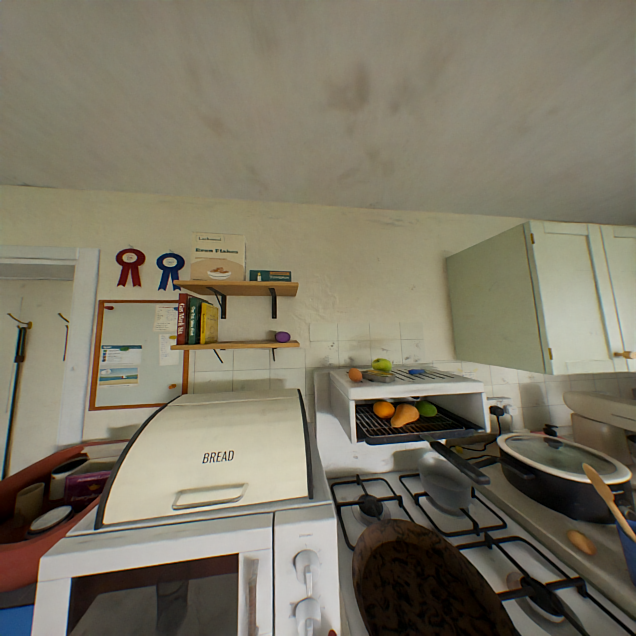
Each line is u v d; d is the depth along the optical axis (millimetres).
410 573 407
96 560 287
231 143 619
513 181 796
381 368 662
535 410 937
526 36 400
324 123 563
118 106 514
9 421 863
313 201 902
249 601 267
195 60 428
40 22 373
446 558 428
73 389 710
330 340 856
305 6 359
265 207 895
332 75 457
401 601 366
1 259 745
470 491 567
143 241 816
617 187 838
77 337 730
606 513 495
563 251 654
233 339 813
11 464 868
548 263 632
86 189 808
